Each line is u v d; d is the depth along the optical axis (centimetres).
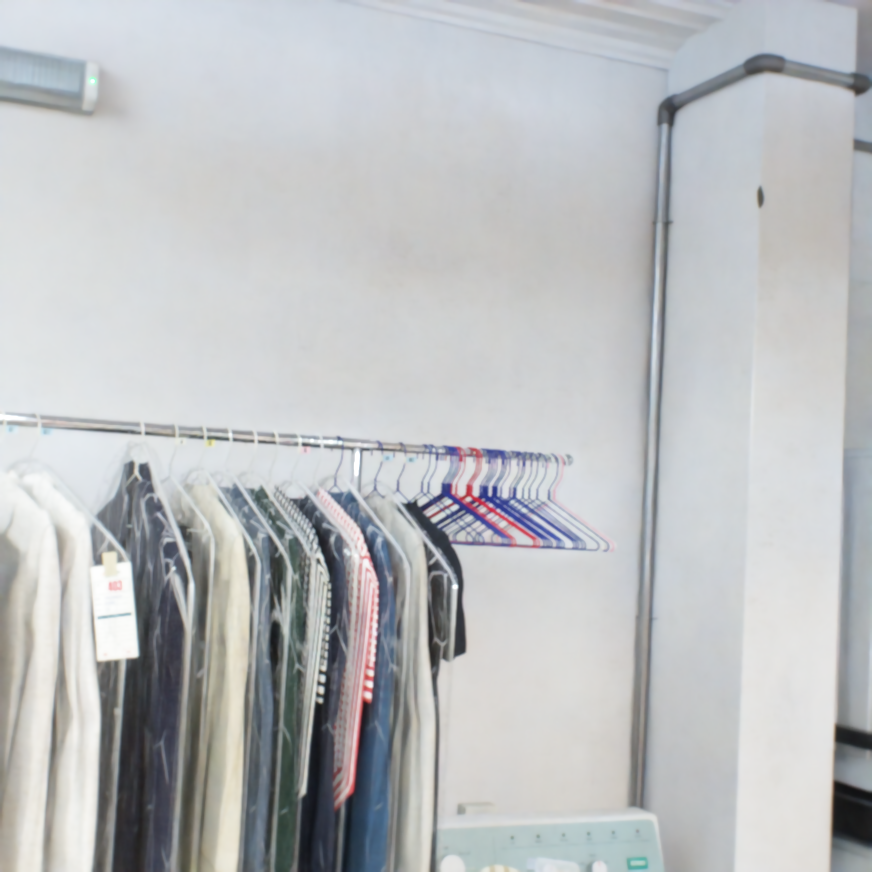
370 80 323.7
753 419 313.9
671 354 346.4
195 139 306.0
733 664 313.2
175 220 303.4
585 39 344.6
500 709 331.4
